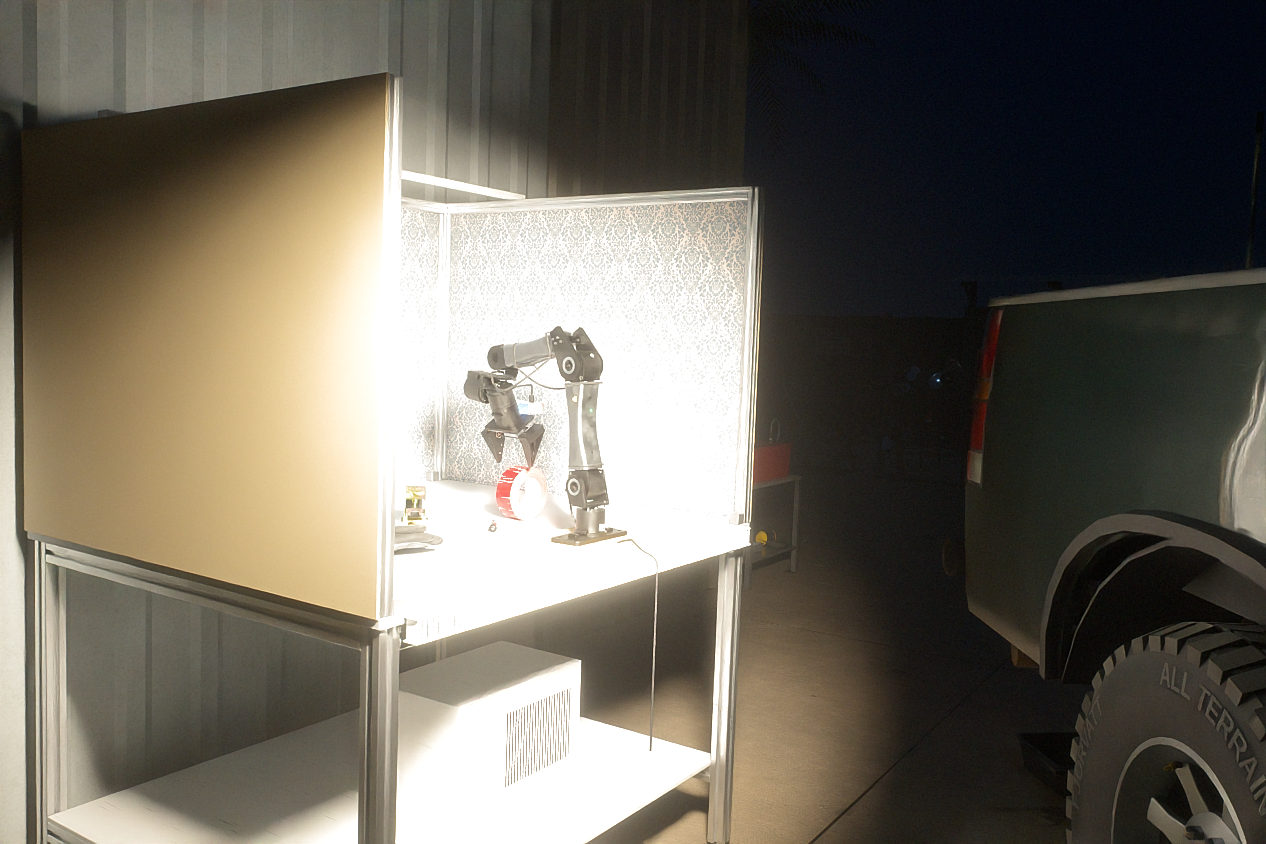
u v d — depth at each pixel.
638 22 4.362
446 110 3.280
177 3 2.519
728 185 5.077
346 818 2.330
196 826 2.268
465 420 3.221
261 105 1.759
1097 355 2.149
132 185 1.979
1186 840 1.848
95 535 2.103
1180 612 2.167
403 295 3.114
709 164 4.934
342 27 2.919
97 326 2.066
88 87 2.355
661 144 4.561
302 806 2.381
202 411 1.887
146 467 1.993
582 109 4.052
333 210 1.671
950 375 10.410
